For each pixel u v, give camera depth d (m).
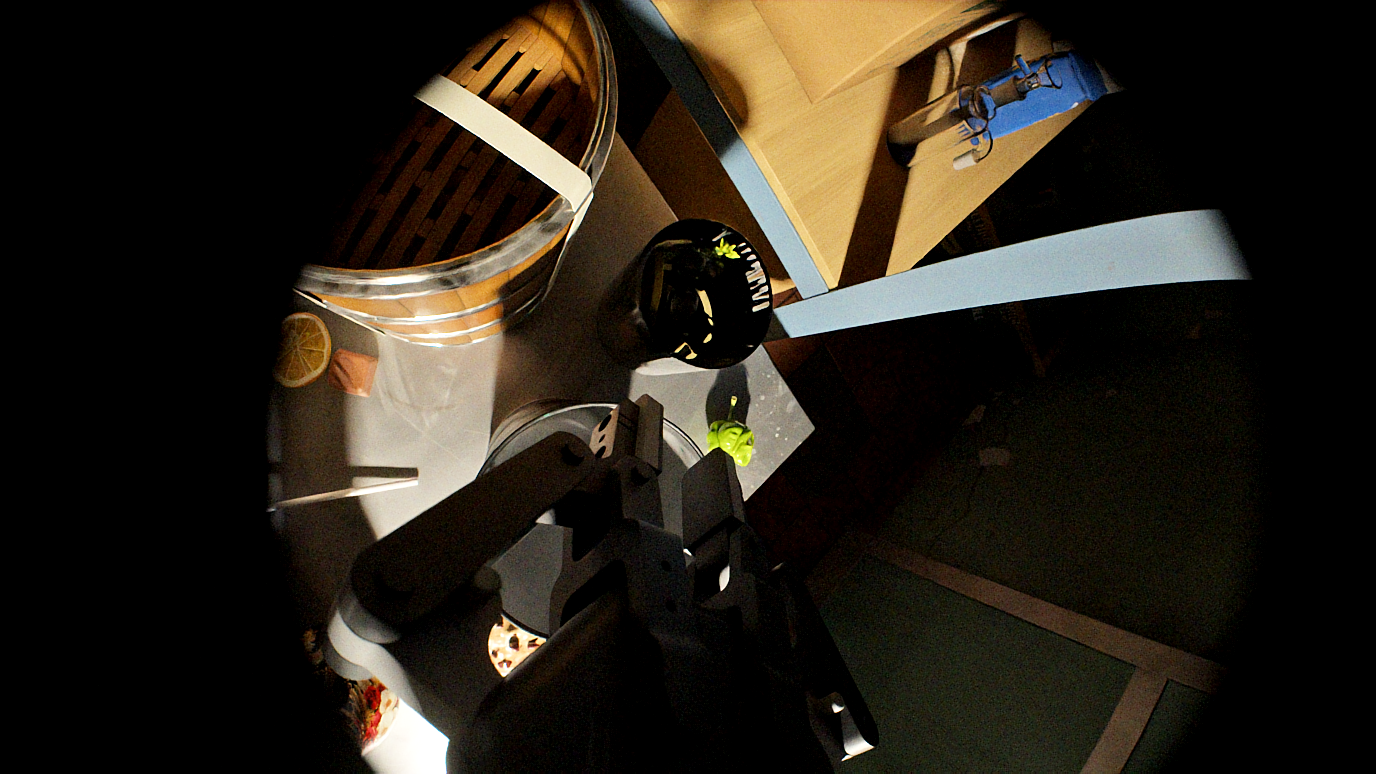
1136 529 1.093
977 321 1.703
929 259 1.776
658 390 0.381
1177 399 1.301
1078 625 0.972
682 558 0.096
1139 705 0.773
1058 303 1.489
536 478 0.083
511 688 0.059
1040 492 1.372
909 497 1.701
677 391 0.389
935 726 0.997
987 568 1.282
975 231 1.440
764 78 0.329
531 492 0.080
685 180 0.581
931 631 1.197
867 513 1.766
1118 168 1.244
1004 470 1.531
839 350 1.587
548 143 0.237
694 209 0.620
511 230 0.183
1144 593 0.966
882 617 1.322
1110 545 1.108
